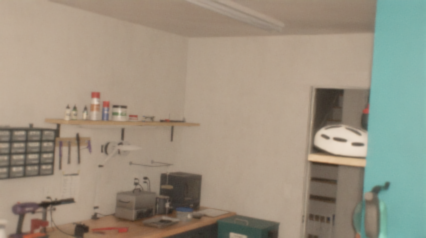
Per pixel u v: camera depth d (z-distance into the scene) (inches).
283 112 170.51
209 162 185.62
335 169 270.77
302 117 166.20
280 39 171.58
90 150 150.57
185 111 191.67
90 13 150.13
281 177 170.48
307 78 165.29
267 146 173.41
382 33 81.29
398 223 79.50
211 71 185.87
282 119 170.66
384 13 81.18
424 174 77.63
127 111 166.02
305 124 165.62
